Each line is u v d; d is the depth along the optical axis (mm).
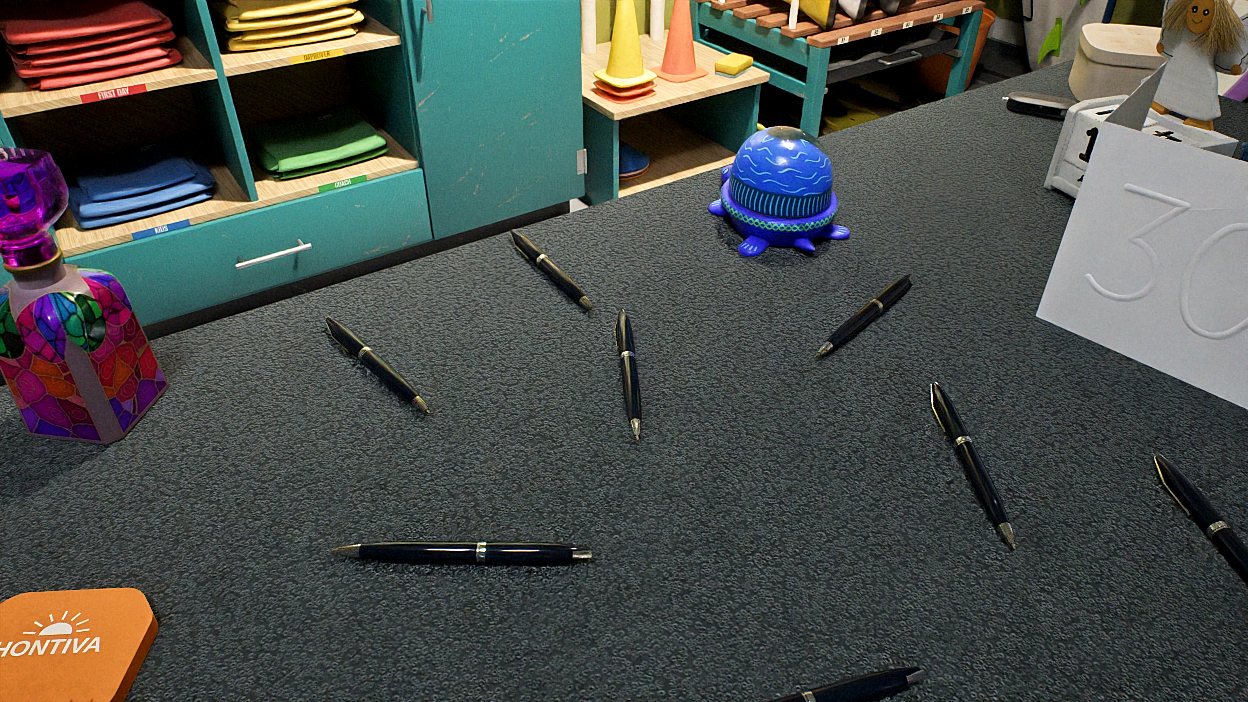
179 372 590
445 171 2064
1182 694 399
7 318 487
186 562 460
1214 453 527
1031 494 500
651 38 2691
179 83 1671
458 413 556
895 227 751
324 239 1979
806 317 642
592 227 751
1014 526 480
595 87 2355
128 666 401
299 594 444
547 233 742
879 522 483
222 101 1739
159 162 1887
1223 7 677
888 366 595
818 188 696
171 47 1721
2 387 577
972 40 2710
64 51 1603
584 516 486
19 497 498
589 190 2476
